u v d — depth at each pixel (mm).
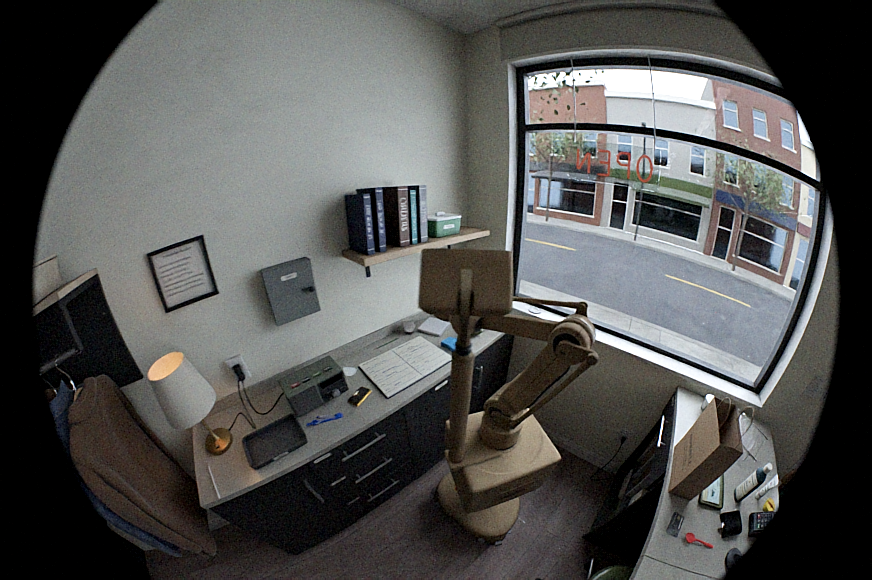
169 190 481
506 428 735
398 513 1138
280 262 873
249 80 525
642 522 567
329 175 902
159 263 517
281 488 622
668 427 709
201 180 558
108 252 347
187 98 394
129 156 316
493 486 653
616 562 627
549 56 829
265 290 857
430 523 1082
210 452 572
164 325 569
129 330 453
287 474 633
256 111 601
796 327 313
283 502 636
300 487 683
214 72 416
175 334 608
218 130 534
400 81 936
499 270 457
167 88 316
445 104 1161
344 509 897
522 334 658
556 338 522
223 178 615
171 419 434
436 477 1382
